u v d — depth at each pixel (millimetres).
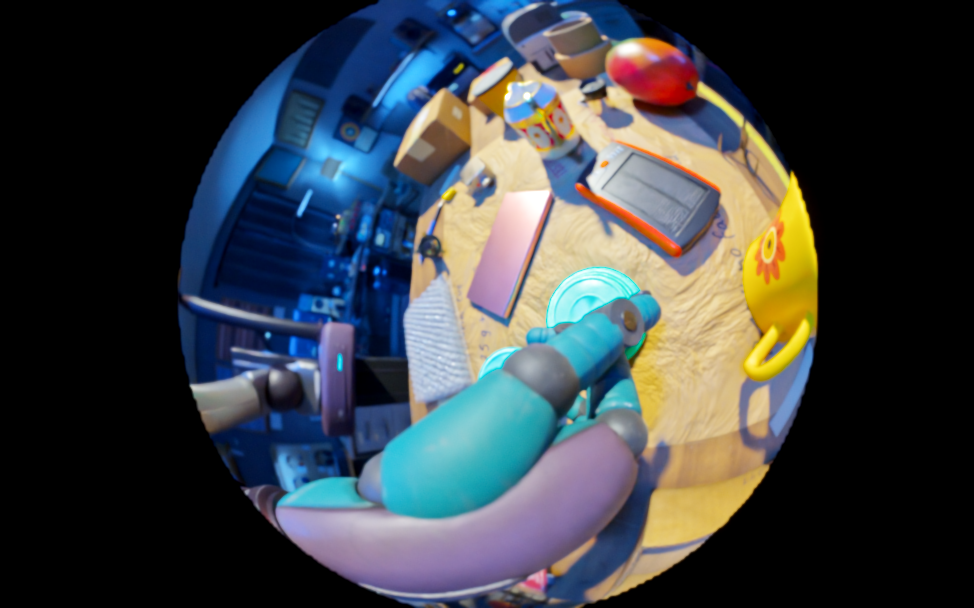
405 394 647
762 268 58
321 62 584
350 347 390
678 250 112
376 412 1400
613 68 113
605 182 155
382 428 1386
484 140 339
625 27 395
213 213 528
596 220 173
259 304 1148
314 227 1698
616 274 148
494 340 227
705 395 90
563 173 206
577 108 205
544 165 227
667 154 128
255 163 976
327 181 1879
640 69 88
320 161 1777
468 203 317
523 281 216
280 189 1361
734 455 56
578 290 154
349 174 2148
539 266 207
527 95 125
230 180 624
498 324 228
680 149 119
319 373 363
